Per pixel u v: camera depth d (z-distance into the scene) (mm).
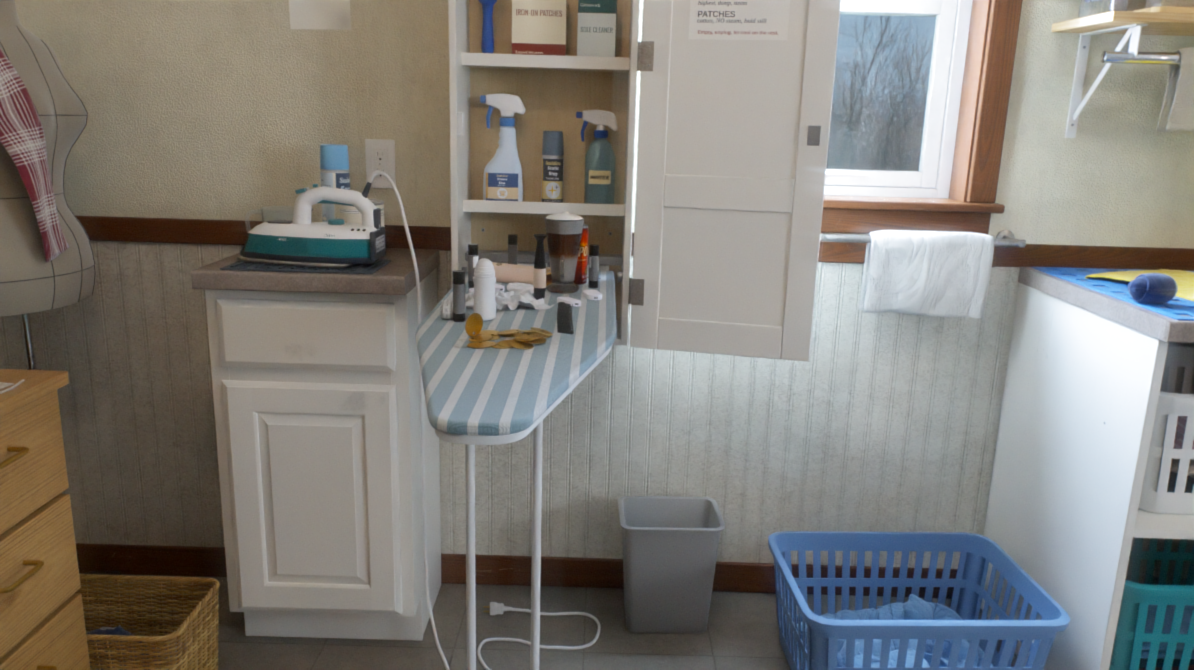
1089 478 1855
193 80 2106
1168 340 1607
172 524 2376
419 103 2115
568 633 2188
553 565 2383
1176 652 1927
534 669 1410
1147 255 2184
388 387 1895
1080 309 1909
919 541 2193
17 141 1749
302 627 2133
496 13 2058
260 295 1865
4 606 1465
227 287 1816
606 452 2319
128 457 2332
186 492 2354
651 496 2284
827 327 2236
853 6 2159
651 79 1880
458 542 2382
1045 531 2029
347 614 2040
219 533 2381
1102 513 1804
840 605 2352
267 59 2094
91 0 2066
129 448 2326
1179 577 2199
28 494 1517
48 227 1827
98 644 1754
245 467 1935
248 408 1903
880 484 2334
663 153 1910
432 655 2084
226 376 1908
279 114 2123
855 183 2258
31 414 1518
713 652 2128
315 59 2093
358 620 2127
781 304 1933
